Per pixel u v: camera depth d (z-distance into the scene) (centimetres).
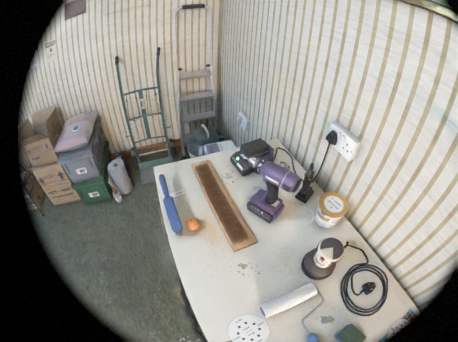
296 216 82.7
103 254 119.5
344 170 84.3
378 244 69.4
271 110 130.8
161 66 178.5
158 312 95.4
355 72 68.3
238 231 73.9
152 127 209.5
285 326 46.3
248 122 164.0
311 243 72.6
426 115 46.3
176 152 228.2
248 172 98.6
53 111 118.8
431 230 46.3
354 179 79.6
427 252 46.6
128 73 165.9
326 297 54.4
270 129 137.1
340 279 59.7
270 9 104.7
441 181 43.4
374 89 62.6
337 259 53.6
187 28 168.4
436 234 44.1
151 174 197.4
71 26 108.2
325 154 86.1
